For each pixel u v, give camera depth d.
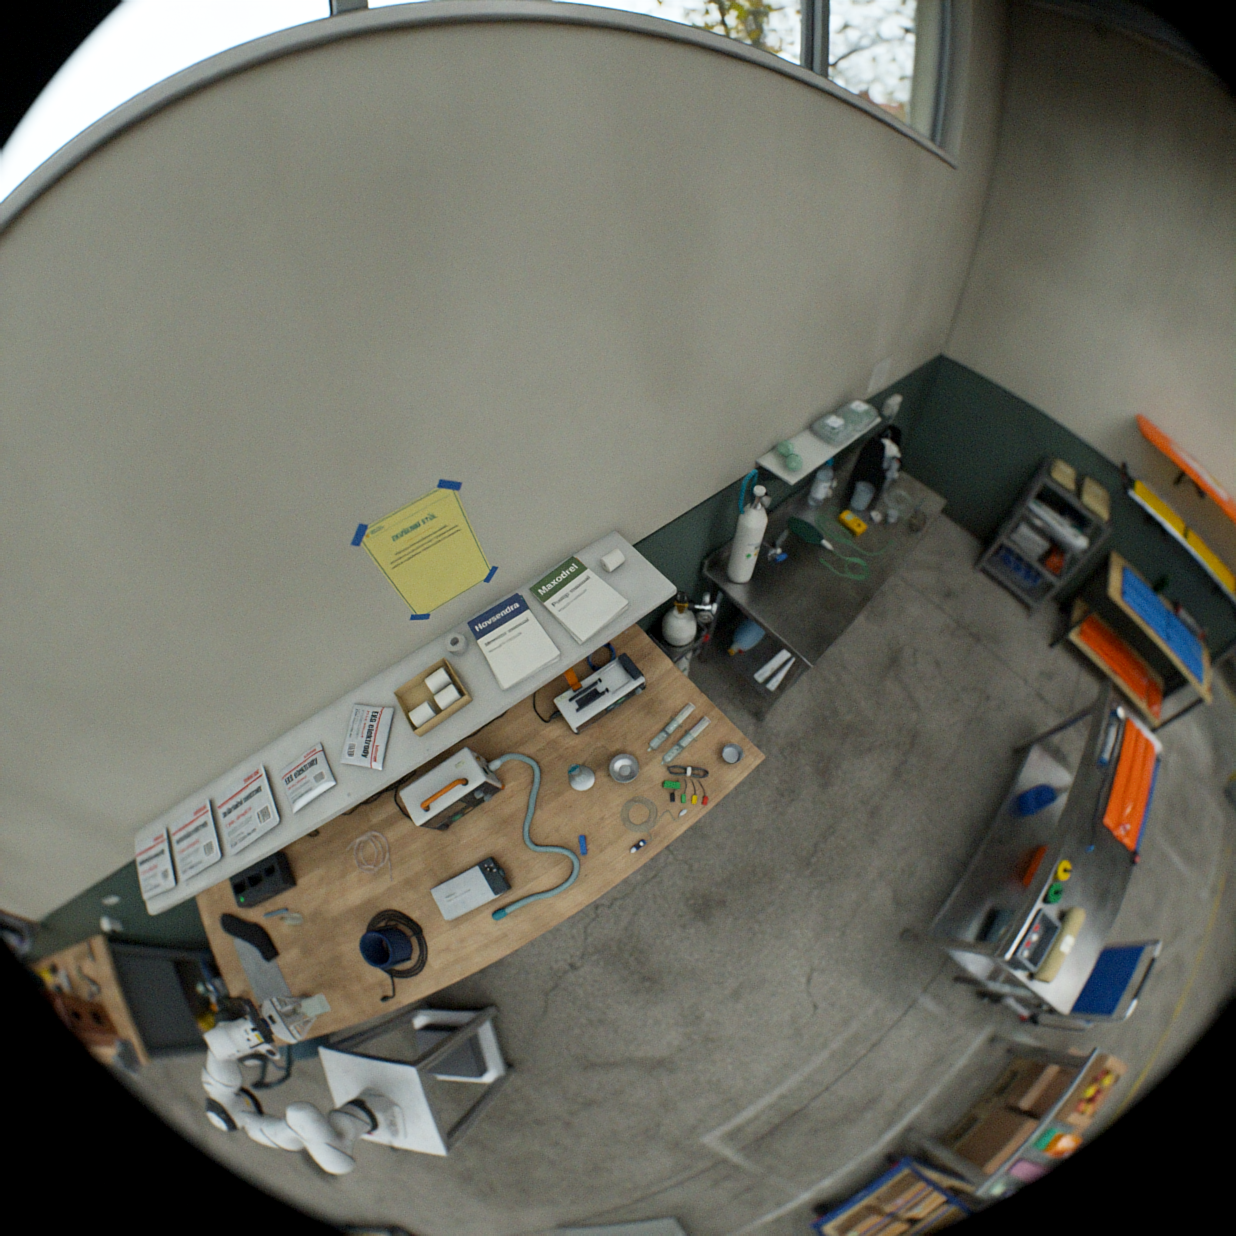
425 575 0.825
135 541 0.352
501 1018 1.078
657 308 0.799
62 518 0.231
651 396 0.952
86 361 0.192
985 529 2.774
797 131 0.660
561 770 1.175
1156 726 1.392
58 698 0.257
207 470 0.411
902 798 1.719
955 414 2.580
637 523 1.230
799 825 1.706
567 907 0.899
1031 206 1.312
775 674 2.055
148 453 0.325
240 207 0.257
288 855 0.882
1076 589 2.200
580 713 1.227
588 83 0.405
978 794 1.642
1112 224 0.939
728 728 1.251
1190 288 0.692
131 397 0.272
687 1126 0.671
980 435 2.481
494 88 0.347
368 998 0.617
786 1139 0.539
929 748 1.874
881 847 1.569
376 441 0.596
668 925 1.429
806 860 1.585
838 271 1.099
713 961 1.297
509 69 0.334
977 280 1.912
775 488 1.746
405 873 0.923
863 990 1.085
